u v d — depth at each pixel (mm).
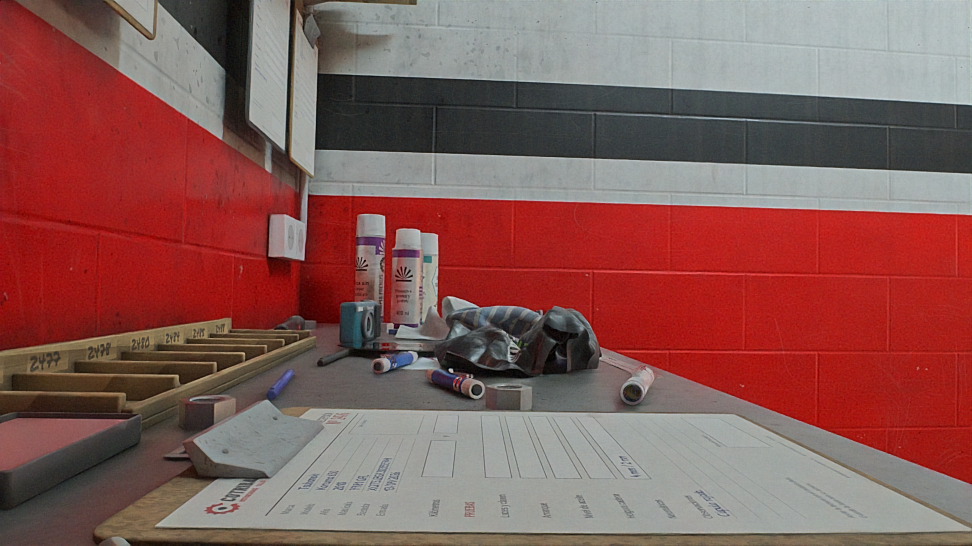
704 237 1550
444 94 1511
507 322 949
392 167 1498
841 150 1583
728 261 1554
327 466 288
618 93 1543
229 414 383
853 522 226
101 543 185
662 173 1546
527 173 1522
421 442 336
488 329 698
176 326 692
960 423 1590
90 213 582
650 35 1552
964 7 1618
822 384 1565
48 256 519
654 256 1540
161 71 723
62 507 237
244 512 227
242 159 1031
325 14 1495
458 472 283
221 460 270
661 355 1536
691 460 309
